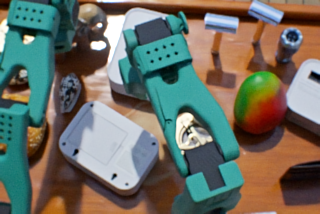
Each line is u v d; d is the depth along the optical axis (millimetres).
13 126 585
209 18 772
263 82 752
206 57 856
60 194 782
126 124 777
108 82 840
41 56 626
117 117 780
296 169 737
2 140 591
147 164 758
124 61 646
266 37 869
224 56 857
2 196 780
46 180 788
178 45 563
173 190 786
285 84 842
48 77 623
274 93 755
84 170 782
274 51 861
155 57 559
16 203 614
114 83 804
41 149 804
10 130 587
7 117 582
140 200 781
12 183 606
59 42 709
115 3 863
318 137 814
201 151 535
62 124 817
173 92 555
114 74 805
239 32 871
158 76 561
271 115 764
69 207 776
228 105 830
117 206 777
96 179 787
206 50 860
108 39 864
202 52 859
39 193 782
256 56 857
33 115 611
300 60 856
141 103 829
